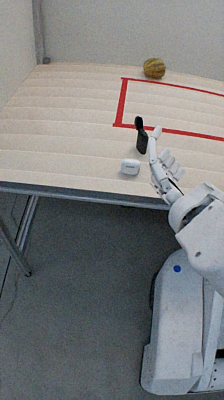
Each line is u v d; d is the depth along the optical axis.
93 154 0.717
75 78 0.991
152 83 0.989
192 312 0.839
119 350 1.078
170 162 0.537
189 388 0.726
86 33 0.973
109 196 0.654
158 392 0.744
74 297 1.231
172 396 0.929
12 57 0.826
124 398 0.928
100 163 0.697
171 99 0.919
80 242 1.417
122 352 1.072
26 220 1.230
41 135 0.761
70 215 1.518
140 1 0.824
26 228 1.203
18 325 1.119
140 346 1.091
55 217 1.505
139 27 0.927
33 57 1.022
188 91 0.971
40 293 1.231
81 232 1.455
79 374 0.996
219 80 1.072
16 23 0.766
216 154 0.745
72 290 1.252
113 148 0.735
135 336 1.122
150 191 0.647
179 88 0.980
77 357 1.047
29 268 1.256
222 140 0.789
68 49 1.043
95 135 0.766
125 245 1.418
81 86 0.948
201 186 0.395
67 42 1.014
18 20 0.772
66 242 1.413
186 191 0.652
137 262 1.360
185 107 0.891
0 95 0.815
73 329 1.131
